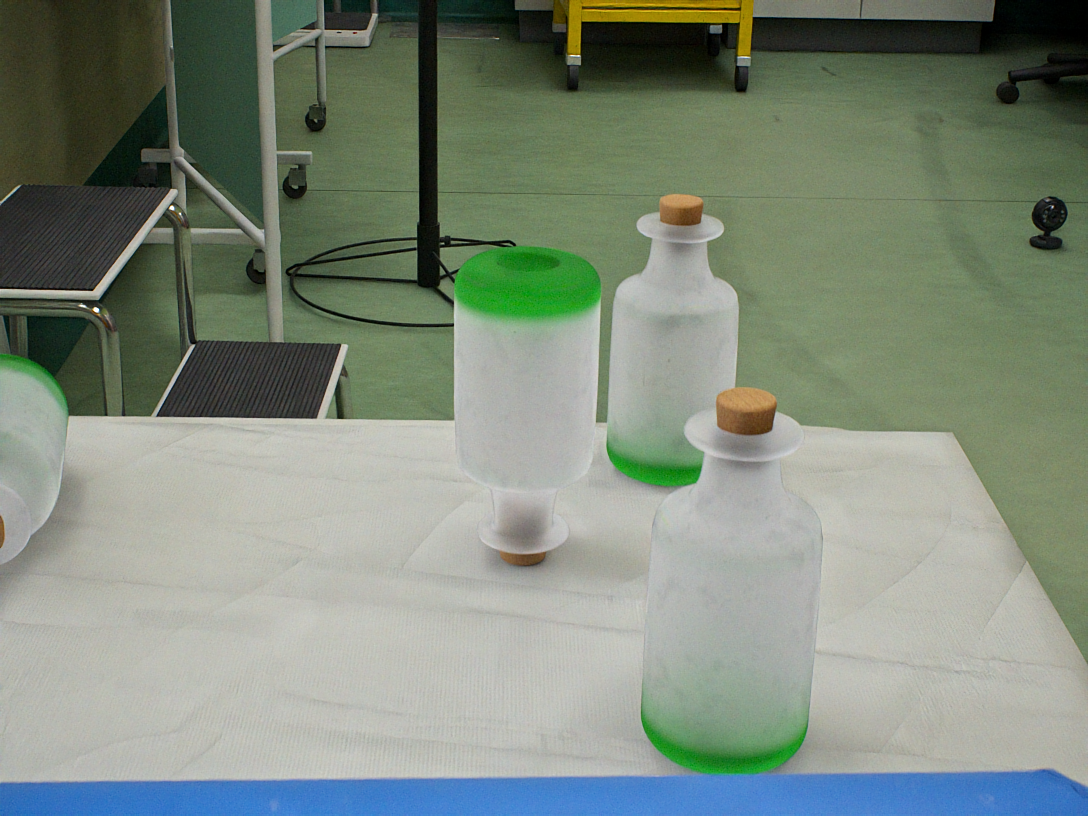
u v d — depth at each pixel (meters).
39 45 2.936
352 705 0.552
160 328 2.864
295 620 0.601
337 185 3.674
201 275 3.116
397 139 4.042
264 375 2.151
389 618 0.603
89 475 0.704
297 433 0.747
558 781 0.398
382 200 3.578
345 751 0.529
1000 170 3.907
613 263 3.231
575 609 0.612
